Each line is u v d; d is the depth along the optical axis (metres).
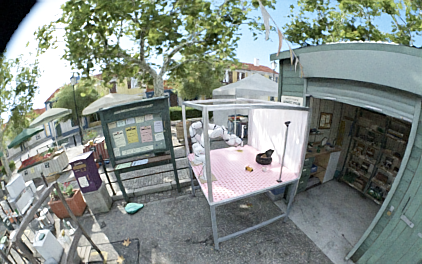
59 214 1.849
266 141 2.560
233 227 2.359
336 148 3.181
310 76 1.594
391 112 0.881
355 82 1.157
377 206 2.478
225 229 2.321
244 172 2.088
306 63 1.569
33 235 1.204
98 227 2.038
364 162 2.868
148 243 1.962
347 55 1.022
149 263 1.663
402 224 0.901
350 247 1.763
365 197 2.820
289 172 2.090
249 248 1.996
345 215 2.406
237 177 1.971
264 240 2.114
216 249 1.946
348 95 1.301
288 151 2.118
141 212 2.549
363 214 2.346
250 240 2.124
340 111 3.321
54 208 1.743
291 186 2.622
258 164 2.310
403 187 0.913
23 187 0.924
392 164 2.249
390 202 1.072
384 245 1.097
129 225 2.225
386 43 0.582
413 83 0.507
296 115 1.816
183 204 2.833
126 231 2.097
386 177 2.361
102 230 2.002
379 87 0.916
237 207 2.790
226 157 2.538
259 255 1.884
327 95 1.572
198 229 2.303
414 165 0.774
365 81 0.969
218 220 2.494
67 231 1.230
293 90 2.174
